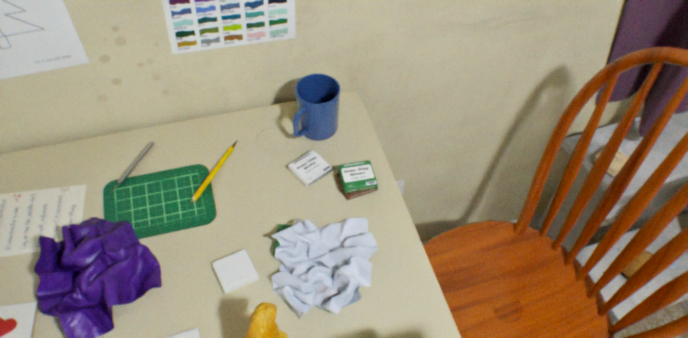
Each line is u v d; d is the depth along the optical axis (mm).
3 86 1022
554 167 1684
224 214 1033
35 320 907
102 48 1020
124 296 910
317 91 1143
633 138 1507
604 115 1564
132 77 1080
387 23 1146
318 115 1086
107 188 1058
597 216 1229
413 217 1677
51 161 1097
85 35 993
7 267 961
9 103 1050
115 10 975
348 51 1171
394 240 1008
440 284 1307
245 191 1064
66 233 943
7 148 1121
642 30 1341
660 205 1754
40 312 915
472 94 1363
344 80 1225
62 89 1058
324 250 980
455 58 1264
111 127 1151
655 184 1089
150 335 897
